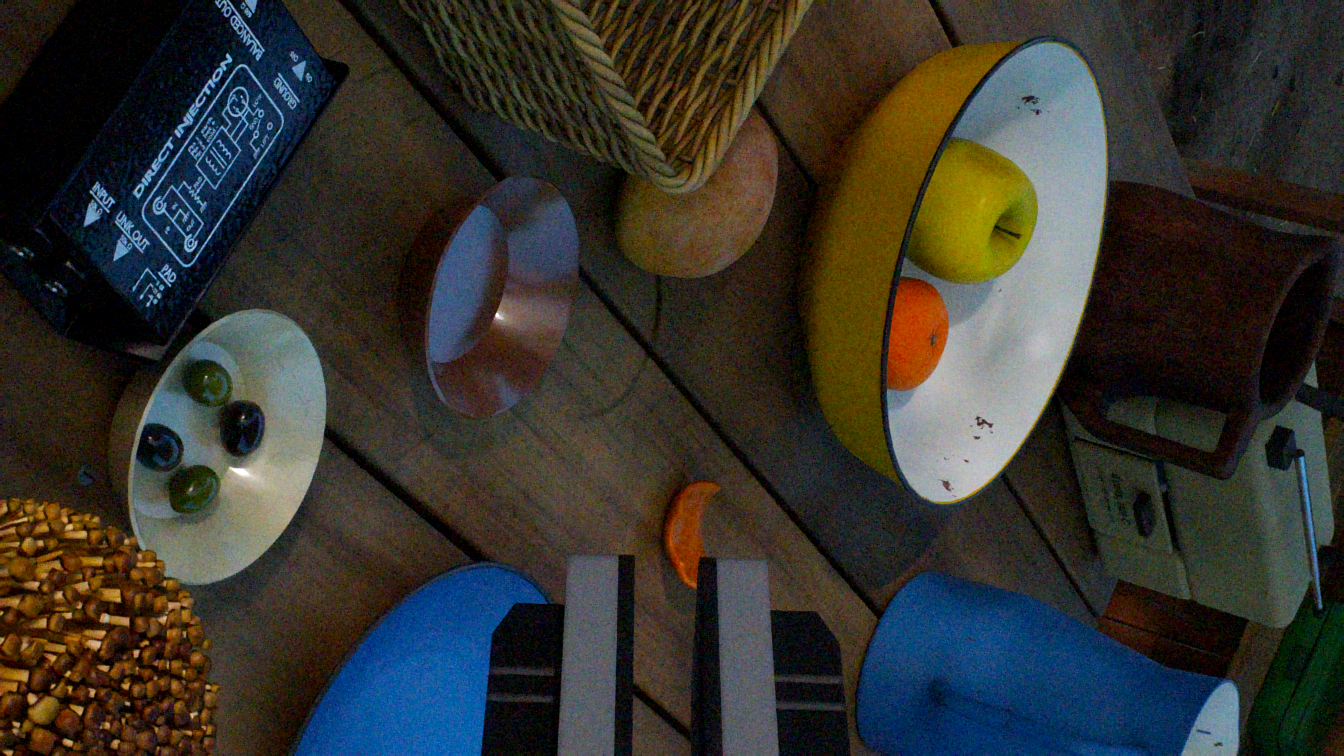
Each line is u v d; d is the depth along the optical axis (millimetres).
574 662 235
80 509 891
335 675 1012
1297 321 1509
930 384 1407
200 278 843
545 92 954
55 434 871
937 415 1400
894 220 1209
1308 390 1583
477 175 1041
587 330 1145
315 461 952
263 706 1013
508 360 1066
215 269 850
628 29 1022
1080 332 1470
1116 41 1581
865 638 1497
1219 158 4074
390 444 1040
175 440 896
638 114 925
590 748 224
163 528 919
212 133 829
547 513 1157
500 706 235
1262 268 1434
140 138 801
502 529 1129
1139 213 1470
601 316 1152
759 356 1291
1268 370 1510
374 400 1022
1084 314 1419
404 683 1089
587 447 1172
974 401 1410
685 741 1335
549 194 1043
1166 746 1411
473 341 1063
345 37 946
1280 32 4166
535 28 902
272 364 937
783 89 1239
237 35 827
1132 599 3625
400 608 1043
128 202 804
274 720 1022
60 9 820
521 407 1116
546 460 1145
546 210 1052
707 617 241
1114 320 1460
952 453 1380
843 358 1240
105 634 741
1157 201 1479
